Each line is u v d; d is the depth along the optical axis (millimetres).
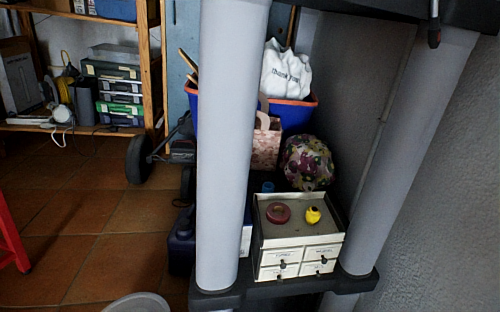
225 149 334
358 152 750
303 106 892
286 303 730
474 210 387
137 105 1609
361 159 729
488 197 368
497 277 350
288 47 985
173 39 1529
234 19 267
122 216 1290
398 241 553
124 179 1531
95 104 1583
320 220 540
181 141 1478
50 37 1704
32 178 1403
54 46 1731
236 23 270
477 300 376
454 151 430
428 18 316
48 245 1087
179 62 1595
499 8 318
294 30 1659
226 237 406
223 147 332
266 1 274
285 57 871
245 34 277
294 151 764
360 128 754
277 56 861
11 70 1435
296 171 747
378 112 660
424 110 380
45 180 1408
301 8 1048
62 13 1255
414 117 387
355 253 516
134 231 1226
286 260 477
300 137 813
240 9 265
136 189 1479
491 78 378
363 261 520
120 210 1322
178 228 1001
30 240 1091
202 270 435
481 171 382
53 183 1399
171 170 1690
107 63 1451
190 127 1574
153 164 1710
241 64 291
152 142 1606
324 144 832
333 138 930
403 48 580
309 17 1069
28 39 1636
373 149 642
